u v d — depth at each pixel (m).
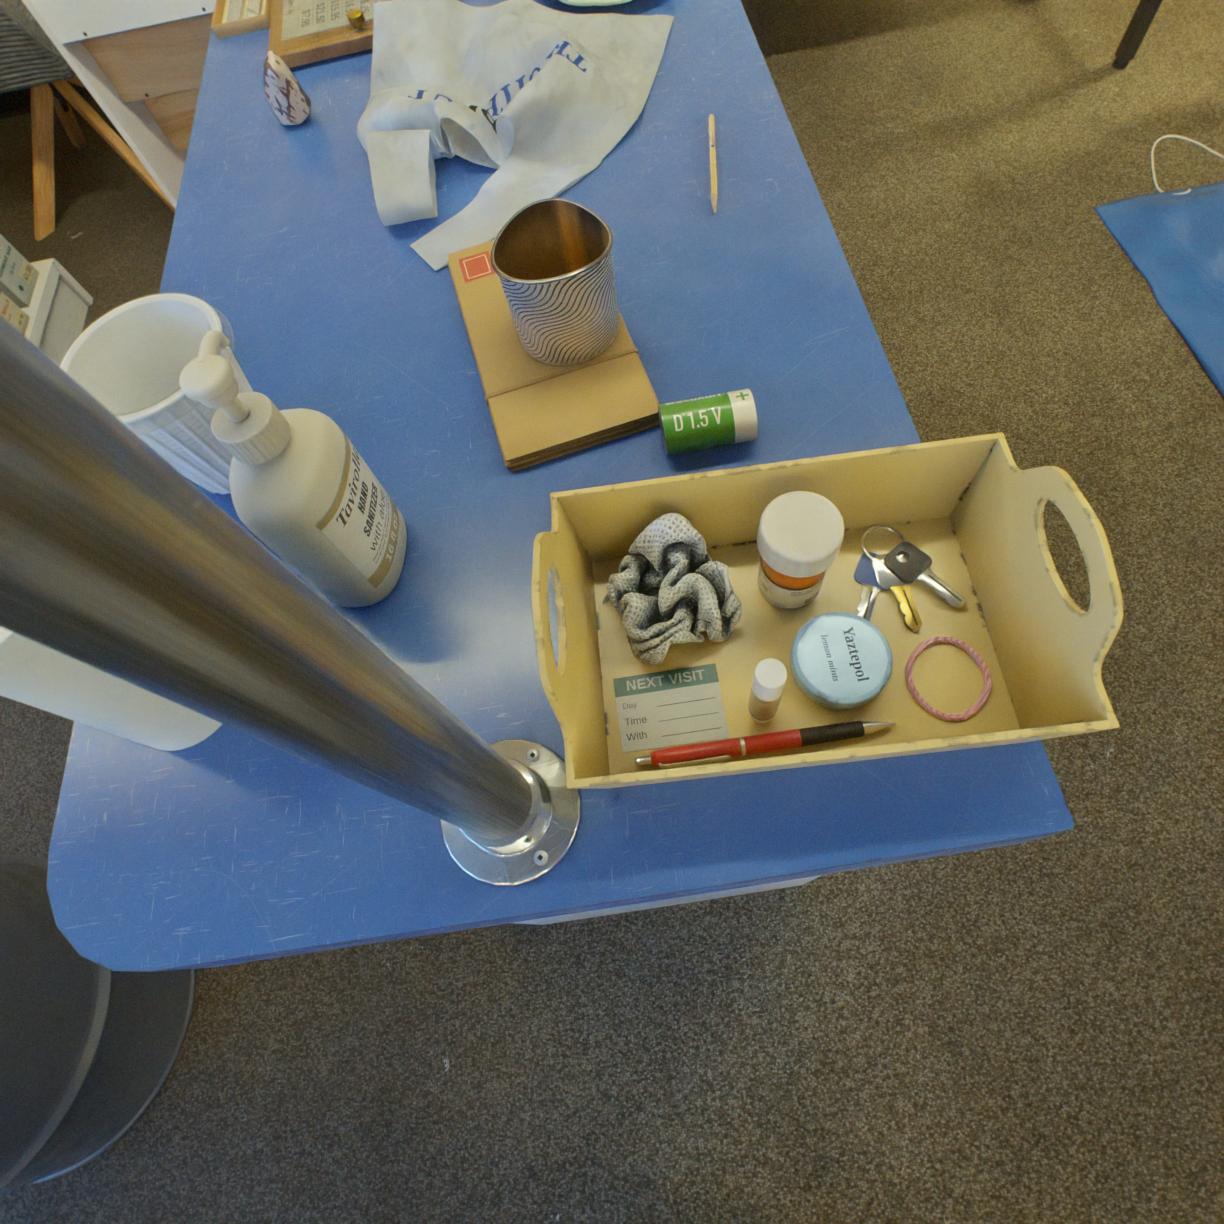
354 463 0.411
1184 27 2.016
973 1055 1.084
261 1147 1.140
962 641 0.408
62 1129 1.027
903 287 1.734
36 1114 0.970
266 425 0.350
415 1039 1.178
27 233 2.245
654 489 0.408
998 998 1.110
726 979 1.164
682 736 0.406
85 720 0.382
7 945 0.948
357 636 0.193
